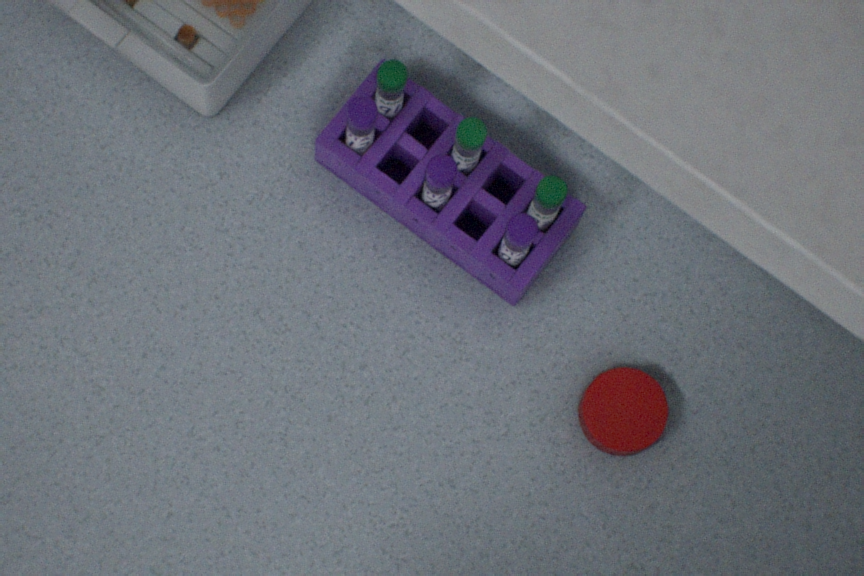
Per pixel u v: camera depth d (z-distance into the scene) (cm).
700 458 101.4
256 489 99.6
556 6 31.9
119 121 103.7
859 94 31.8
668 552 100.1
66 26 104.7
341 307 102.1
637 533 100.3
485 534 99.8
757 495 101.1
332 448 100.3
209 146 103.7
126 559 98.4
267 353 101.3
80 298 101.3
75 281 101.5
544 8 31.8
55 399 100.0
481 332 102.2
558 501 100.4
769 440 101.8
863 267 31.1
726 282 103.7
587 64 31.7
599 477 100.8
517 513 100.1
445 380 101.5
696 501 100.8
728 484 101.1
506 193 103.6
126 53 103.2
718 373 102.5
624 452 100.2
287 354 101.3
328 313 102.0
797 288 32.6
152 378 100.6
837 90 31.8
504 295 101.8
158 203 102.8
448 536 99.6
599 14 31.9
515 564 99.5
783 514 100.9
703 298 103.4
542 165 104.5
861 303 31.3
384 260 102.8
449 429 100.9
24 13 104.8
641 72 31.7
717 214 32.1
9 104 103.5
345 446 100.4
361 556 99.1
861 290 31.1
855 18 32.1
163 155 103.4
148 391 100.4
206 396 100.6
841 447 102.0
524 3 31.8
